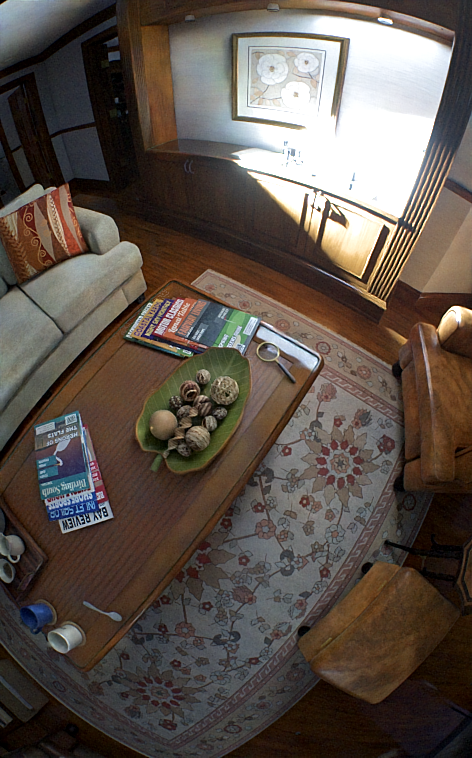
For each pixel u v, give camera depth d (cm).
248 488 125.5
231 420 83.6
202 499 76.5
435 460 89.1
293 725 59.4
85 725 43.7
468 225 113.2
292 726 59.0
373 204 114.4
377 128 99.4
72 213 115.5
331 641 66.3
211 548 112.0
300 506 121.5
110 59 198.6
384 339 167.3
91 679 68.2
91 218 124.6
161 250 205.0
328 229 145.4
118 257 133.3
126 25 53.0
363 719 55.8
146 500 75.8
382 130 98.7
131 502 75.3
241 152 140.0
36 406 141.7
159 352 99.5
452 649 72.6
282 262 184.8
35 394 128.1
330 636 68.7
